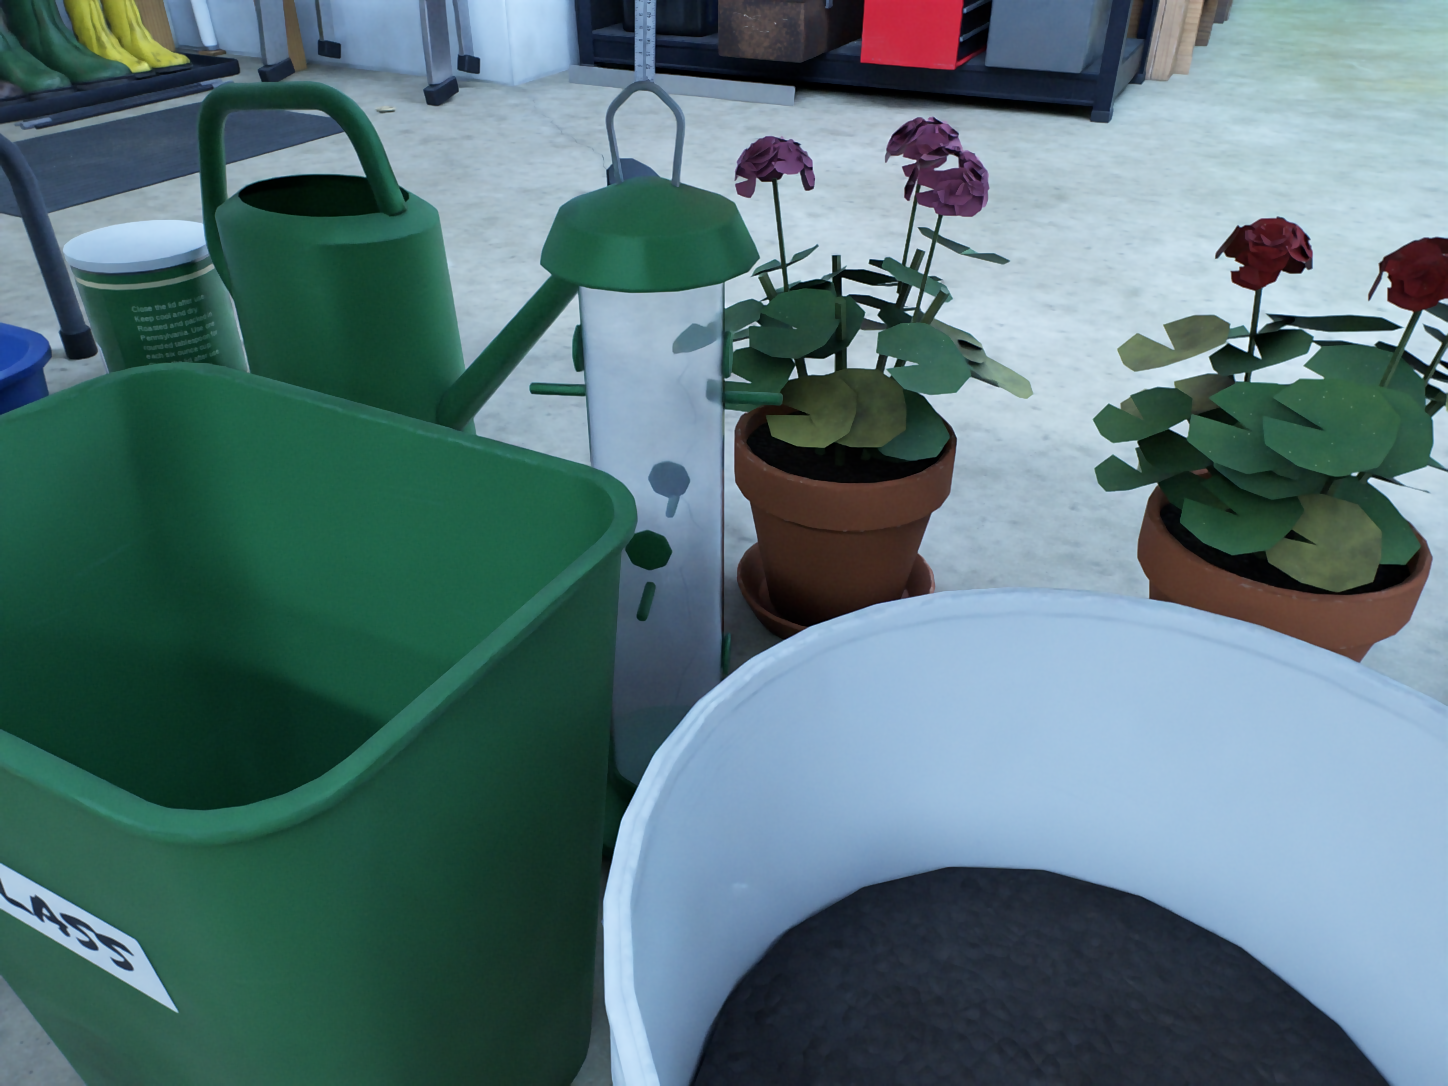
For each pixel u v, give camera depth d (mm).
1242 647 416
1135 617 428
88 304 1055
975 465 1034
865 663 428
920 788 473
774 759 419
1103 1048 415
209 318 1086
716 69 2509
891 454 700
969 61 2286
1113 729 454
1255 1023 432
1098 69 2204
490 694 335
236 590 539
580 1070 532
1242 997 442
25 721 476
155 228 1107
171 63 2569
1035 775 473
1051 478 1013
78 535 480
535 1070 473
